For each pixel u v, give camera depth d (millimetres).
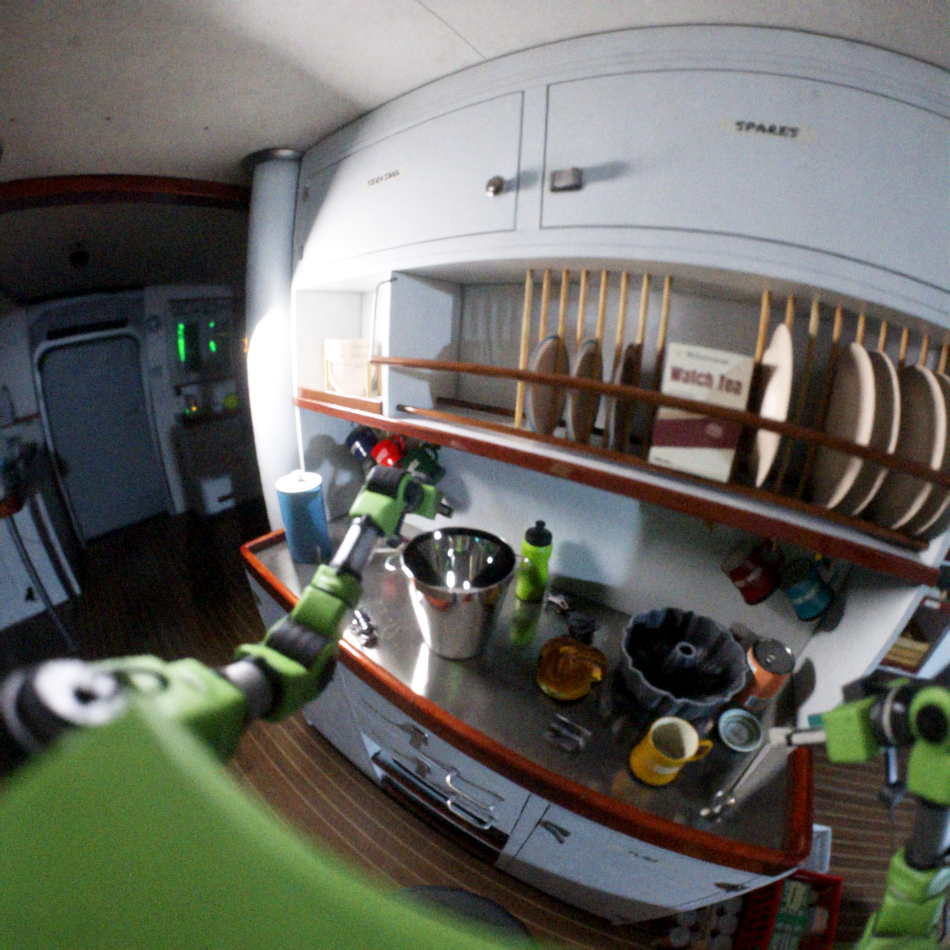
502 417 801
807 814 267
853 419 307
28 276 779
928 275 189
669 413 451
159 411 2304
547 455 570
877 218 207
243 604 1815
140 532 2258
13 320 1041
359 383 921
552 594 838
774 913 345
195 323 2249
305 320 876
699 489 475
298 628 405
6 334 1022
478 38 325
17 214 339
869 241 225
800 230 274
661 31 238
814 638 541
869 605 384
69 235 655
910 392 281
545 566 819
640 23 241
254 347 864
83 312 1534
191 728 151
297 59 326
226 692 218
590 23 265
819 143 211
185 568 1994
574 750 465
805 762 355
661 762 389
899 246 202
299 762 1044
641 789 406
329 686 791
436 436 658
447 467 997
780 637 601
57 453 1635
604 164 374
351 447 1083
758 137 253
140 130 353
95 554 1856
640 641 690
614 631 754
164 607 1622
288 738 1132
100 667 139
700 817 341
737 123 259
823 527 371
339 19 252
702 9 177
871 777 721
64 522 1613
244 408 2626
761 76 207
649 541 734
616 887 435
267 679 294
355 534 520
